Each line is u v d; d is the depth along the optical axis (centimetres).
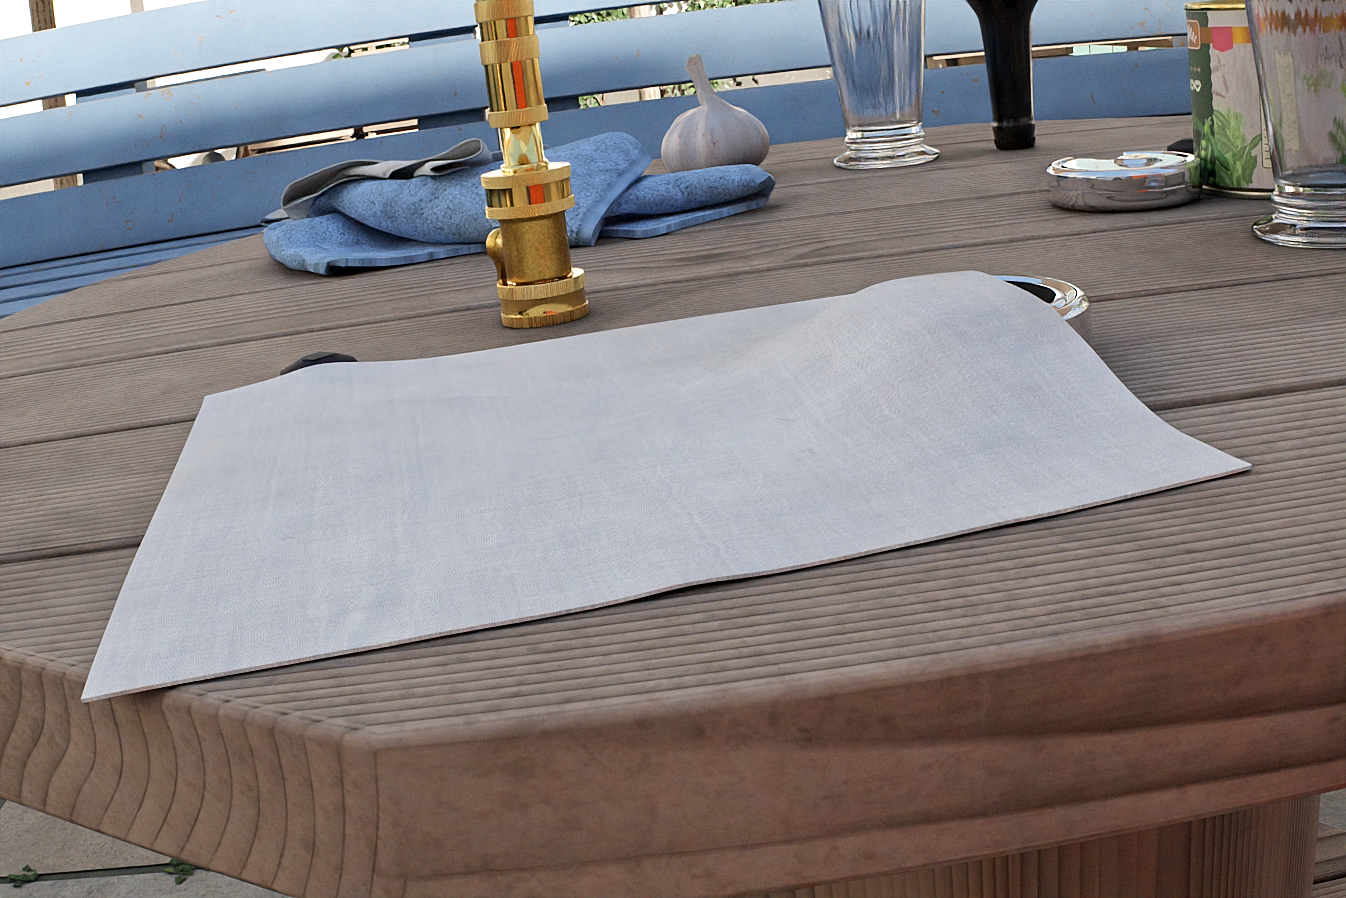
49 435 45.5
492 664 25.1
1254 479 29.0
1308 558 24.9
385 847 23.6
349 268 70.9
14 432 46.4
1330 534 25.8
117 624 28.4
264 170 211.9
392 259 68.9
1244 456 30.4
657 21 213.2
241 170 211.8
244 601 28.9
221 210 212.0
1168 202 60.4
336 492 35.2
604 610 26.8
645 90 462.5
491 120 50.5
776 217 69.8
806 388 37.0
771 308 49.4
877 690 23.2
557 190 50.7
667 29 213.3
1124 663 23.4
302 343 54.3
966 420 33.4
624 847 23.7
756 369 38.9
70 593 30.8
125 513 36.1
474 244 70.2
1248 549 25.7
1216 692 23.7
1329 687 23.9
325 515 33.5
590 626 26.2
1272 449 30.6
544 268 51.4
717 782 23.5
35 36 209.5
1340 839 100.6
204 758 25.4
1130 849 50.5
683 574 27.4
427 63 212.2
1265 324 40.7
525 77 49.8
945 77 215.2
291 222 72.8
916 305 37.9
